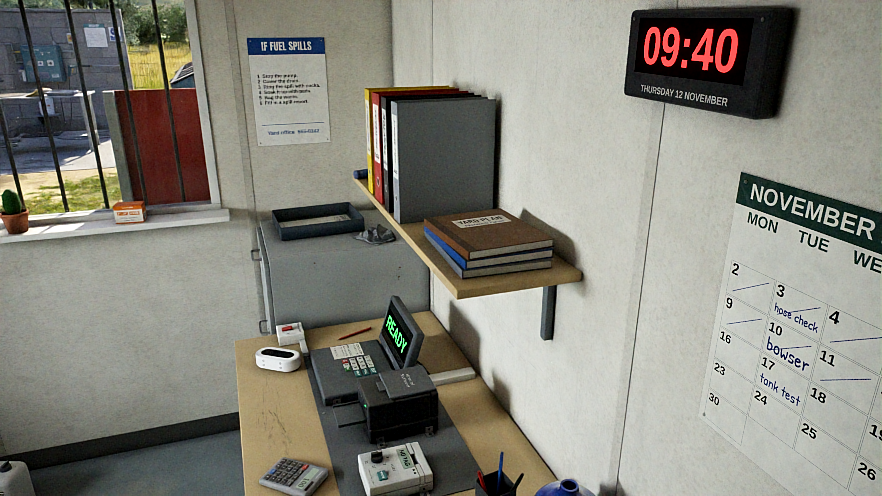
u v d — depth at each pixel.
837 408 0.784
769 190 0.845
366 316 2.397
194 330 2.691
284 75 2.463
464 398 1.893
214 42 2.342
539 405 1.621
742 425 0.943
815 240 0.786
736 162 0.897
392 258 2.352
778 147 0.825
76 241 2.413
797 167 0.801
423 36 2.171
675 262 1.048
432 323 2.356
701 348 1.012
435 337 2.253
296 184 2.626
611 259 1.228
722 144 0.918
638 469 1.224
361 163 2.691
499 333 1.825
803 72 0.777
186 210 2.506
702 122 0.951
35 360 2.510
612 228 1.212
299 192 2.642
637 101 1.094
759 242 0.871
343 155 2.652
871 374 0.736
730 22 0.833
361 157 2.682
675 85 0.948
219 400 2.840
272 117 2.501
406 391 1.684
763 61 0.792
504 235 1.373
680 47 0.928
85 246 2.430
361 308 2.379
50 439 2.639
